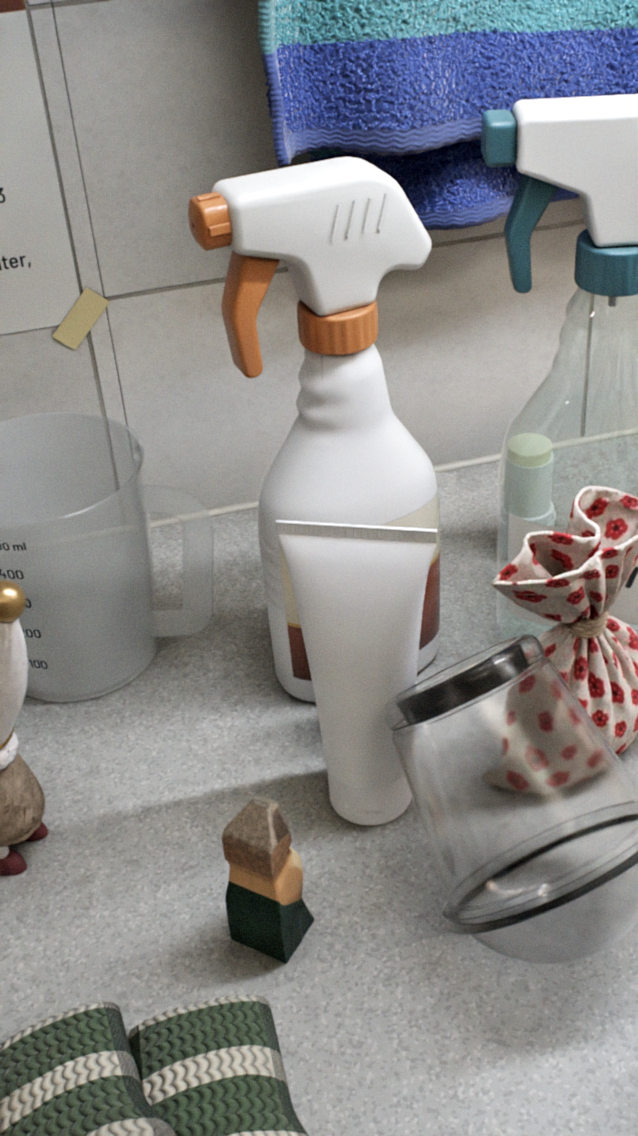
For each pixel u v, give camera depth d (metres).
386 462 0.569
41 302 0.675
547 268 0.741
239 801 0.586
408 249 0.524
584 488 0.531
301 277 0.516
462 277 0.730
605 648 0.549
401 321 0.737
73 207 0.651
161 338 0.705
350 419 0.551
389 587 0.496
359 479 0.565
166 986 0.508
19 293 0.669
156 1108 0.446
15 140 0.624
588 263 0.542
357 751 0.539
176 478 0.760
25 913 0.542
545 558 0.534
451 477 0.796
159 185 0.656
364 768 0.544
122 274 0.678
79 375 0.706
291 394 0.747
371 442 0.562
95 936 0.530
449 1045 0.479
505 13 0.576
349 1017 0.492
